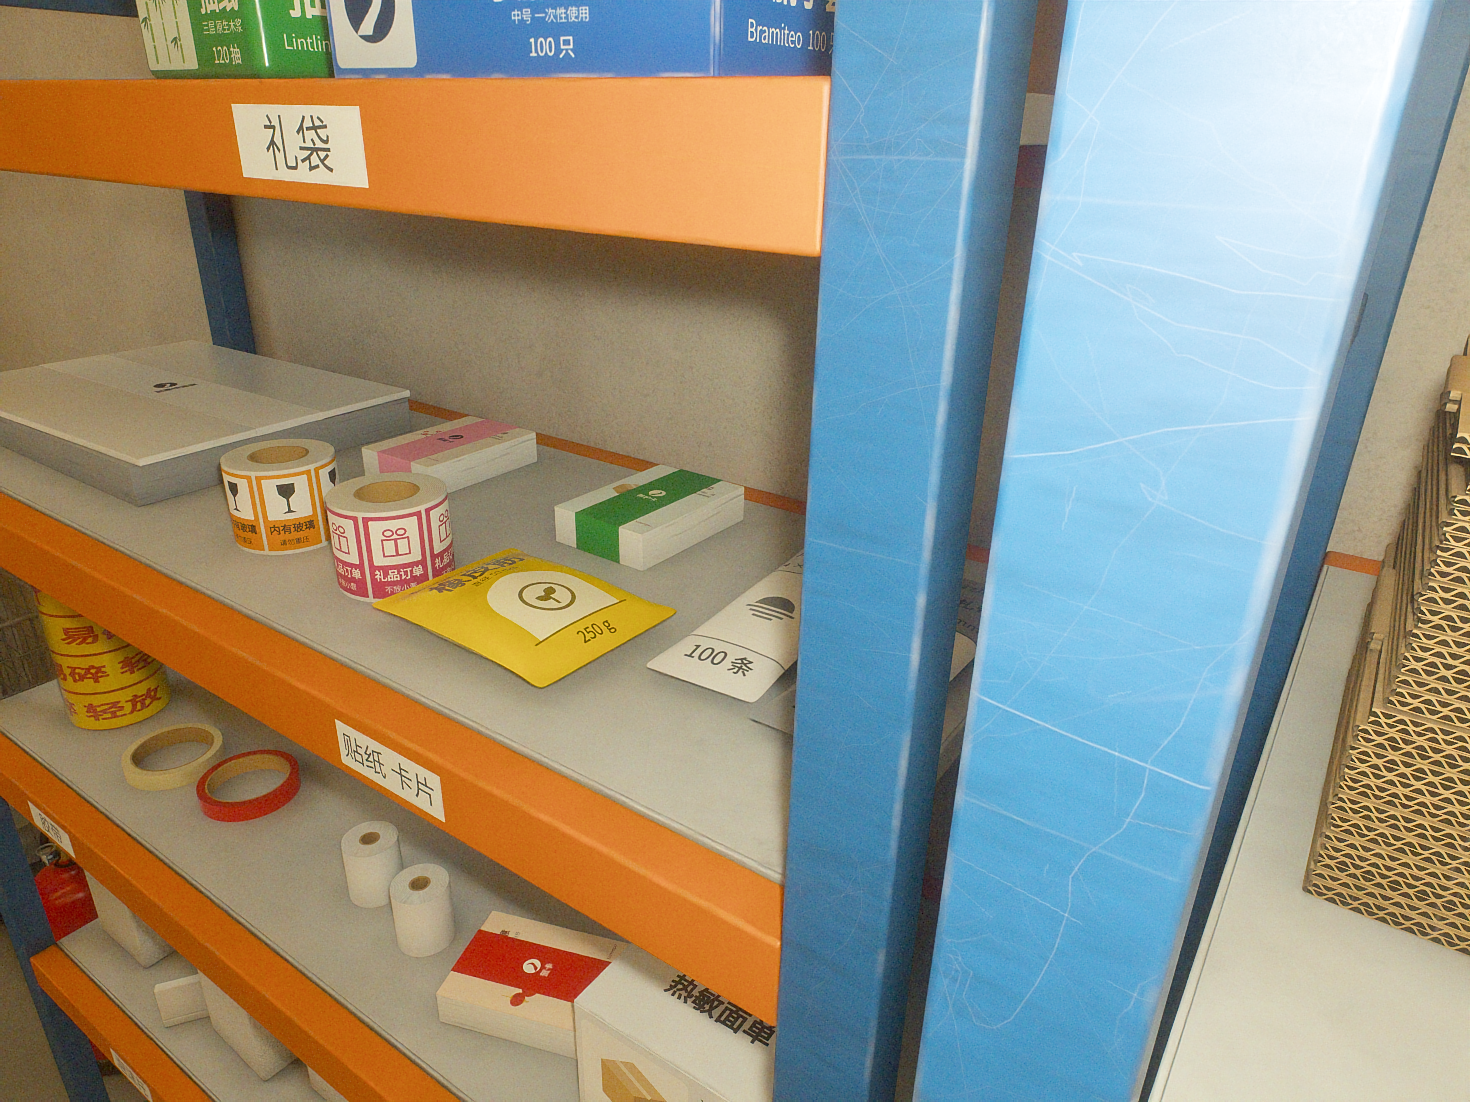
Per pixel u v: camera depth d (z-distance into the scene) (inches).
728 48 14.07
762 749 20.38
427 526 25.95
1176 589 6.15
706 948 16.72
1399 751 12.25
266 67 20.23
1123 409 5.99
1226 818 27.49
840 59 10.32
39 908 49.14
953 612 12.94
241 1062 44.07
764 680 22.01
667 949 17.39
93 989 47.58
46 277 63.11
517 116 13.22
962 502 12.14
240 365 43.07
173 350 45.45
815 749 13.68
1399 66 4.74
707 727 21.08
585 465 36.73
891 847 13.47
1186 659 6.26
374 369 46.05
